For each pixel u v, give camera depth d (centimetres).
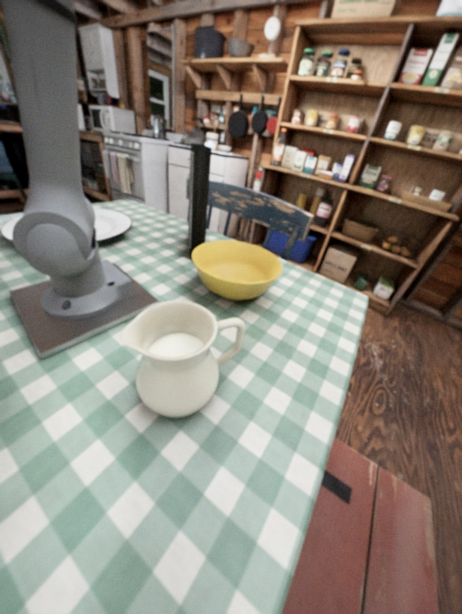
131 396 20.8
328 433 21.0
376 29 119.1
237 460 18.0
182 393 17.0
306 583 30.3
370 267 204.6
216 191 62.9
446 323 188.3
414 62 118.1
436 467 87.4
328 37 138.5
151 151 220.5
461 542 67.8
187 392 17.1
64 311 25.4
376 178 161.9
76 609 10.5
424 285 197.5
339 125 155.4
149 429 18.7
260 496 16.1
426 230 166.9
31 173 18.9
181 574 12.2
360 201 184.4
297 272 48.9
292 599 28.8
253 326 32.1
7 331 23.9
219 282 30.2
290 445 19.6
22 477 14.4
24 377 20.1
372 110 151.7
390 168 162.1
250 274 41.4
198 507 15.0
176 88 228.6
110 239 47.4
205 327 18.9
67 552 12.1
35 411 18.0
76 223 20.2
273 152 180.6
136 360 24.2
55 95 16.2
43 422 17.4
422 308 194.8
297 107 176.8
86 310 26.3
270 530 14.6
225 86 195.1
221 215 228.2
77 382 20.8
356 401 109.3
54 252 19.7
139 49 240.7
